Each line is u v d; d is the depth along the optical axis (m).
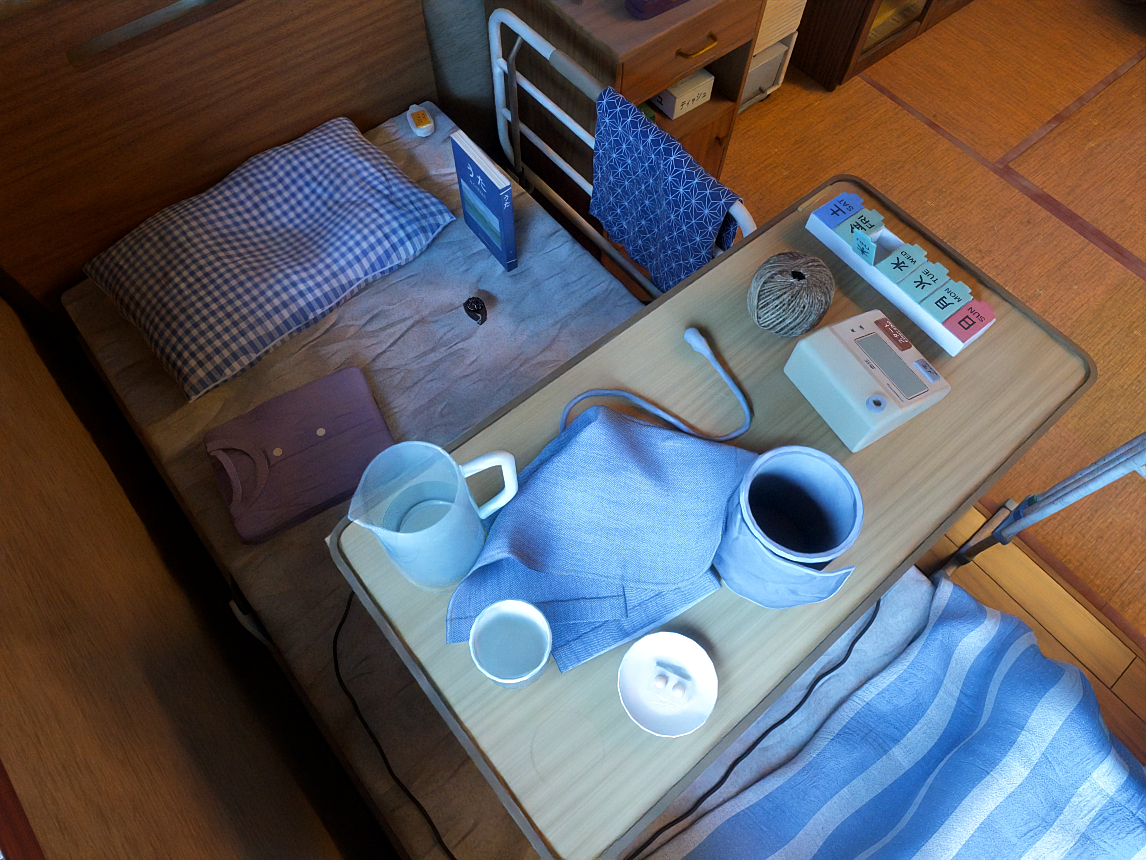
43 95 1.069
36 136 1.103
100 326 1.255
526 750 0.638
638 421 0.764
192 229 1.195
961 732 0.966
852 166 1.993
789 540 0.727
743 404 0.787
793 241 0.896
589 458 0.706
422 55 1.466
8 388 1.003
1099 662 1.419
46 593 0.706
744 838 0.921
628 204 1.293
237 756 0.872
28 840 0.430
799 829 0.923
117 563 0.939
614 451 0.716
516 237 1.356
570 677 0.665
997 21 2.285
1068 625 1.450
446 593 0.697
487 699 0.656
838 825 0.928
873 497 0.749
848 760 0.945
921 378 0.762
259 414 1.131
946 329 0.812
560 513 0.707
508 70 1.294
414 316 1.274
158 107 1.194
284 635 1.031
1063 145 2.047
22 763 0.504
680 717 0.645
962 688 1.000
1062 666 0.996
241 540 1.076
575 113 1.472
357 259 1.222
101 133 1.164
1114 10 2.326
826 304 0.787
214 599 1.251
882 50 2.094
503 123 1.503
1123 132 2.077
